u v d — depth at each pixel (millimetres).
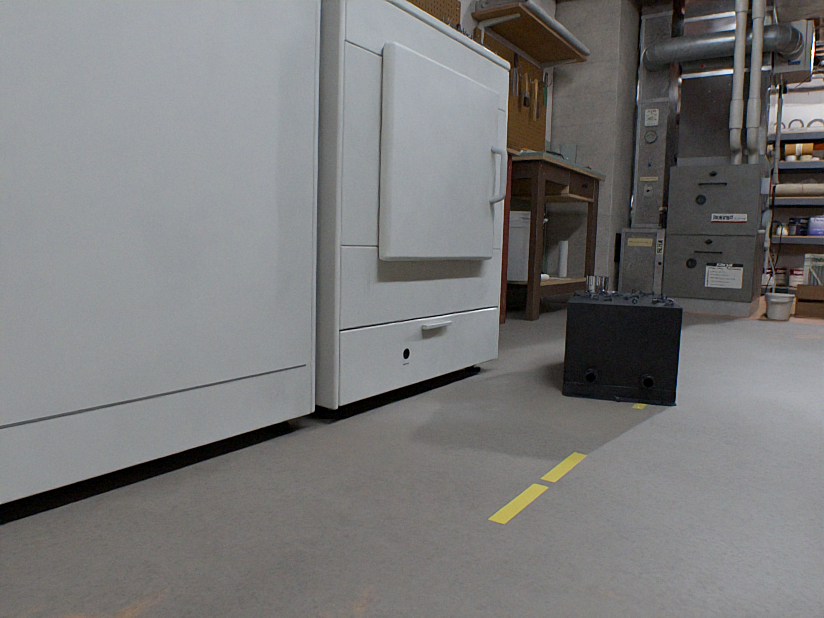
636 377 1498
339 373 1219
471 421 1284
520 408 1397
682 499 895
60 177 755
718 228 3608
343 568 683
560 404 1442
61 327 773
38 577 633
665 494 914
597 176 3659
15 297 723
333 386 1210
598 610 611
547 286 3212
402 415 1315
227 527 772
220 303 983
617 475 990
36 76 718
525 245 3173
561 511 849
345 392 1235
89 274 799
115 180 817
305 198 1121
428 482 945
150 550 705
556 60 3805
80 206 780
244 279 1020
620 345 1503
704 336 2683
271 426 1171
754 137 3424
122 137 819
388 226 1257
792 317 3630
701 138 3819
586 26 3897
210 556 698
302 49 1080
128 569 661
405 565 694
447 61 1443
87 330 803
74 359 791
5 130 696
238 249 1003
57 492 853
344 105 1158
